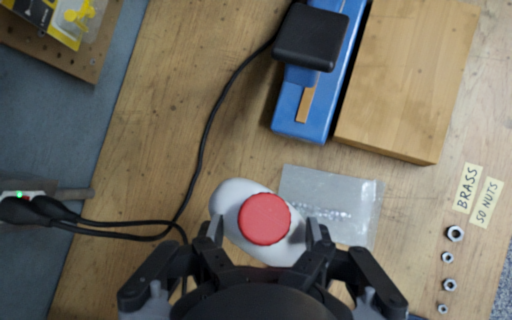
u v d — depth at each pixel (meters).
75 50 0.452
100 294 0.632
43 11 0.380
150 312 0.191
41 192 0.469
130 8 0.627
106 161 0.649
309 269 0.207
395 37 0.554
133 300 0.188
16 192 0.436
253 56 0.629
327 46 0.368
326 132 0.559
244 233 0.259
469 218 0.579
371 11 0.561
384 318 0.191
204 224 0.276
